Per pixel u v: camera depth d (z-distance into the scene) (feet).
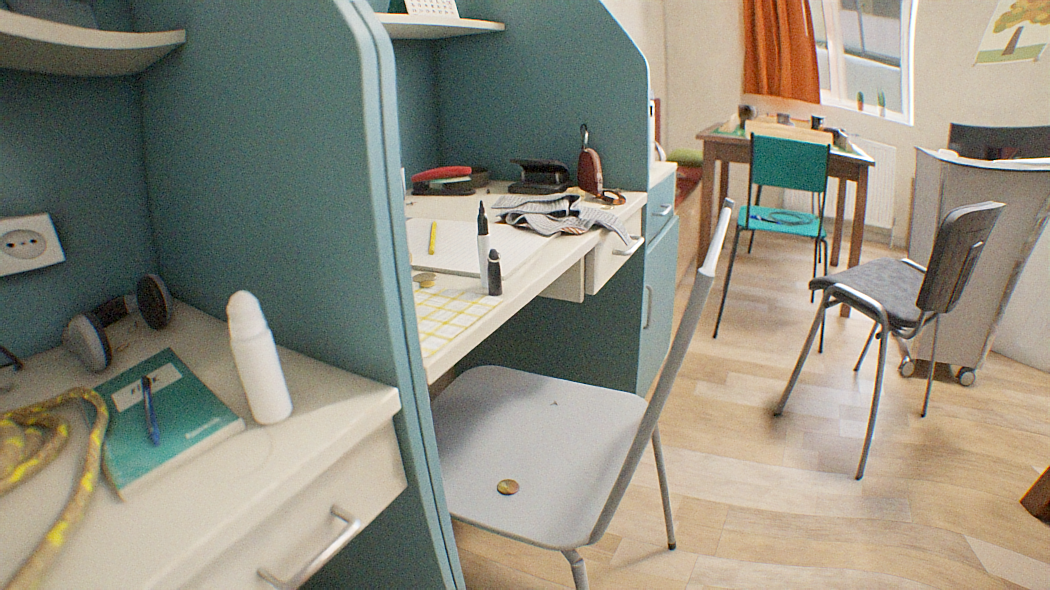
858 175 6.085
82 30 1.116
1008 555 2.698
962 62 7.581
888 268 4.472
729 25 10.259
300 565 1.141
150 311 1.699
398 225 1.338
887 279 4.248
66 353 1.515
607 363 4.238
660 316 5.127
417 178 3.683
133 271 1.964
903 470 3.660
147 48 1.307
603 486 2.307
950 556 2.703
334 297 1.427
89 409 1.122
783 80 9.679
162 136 1.728
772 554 3.240
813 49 9.267
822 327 5.937
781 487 3.948
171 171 1.749
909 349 5.160
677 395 5.467
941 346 4.736
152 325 1.735
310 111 1.232
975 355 4.473
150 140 1.815
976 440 3.758
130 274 1.946
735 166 11.502
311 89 1.205
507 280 2.149
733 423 4.916
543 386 3.127
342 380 1.463
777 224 6.237
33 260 1.394
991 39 7.255
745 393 5.385
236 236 1.593
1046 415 4.019
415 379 1.497
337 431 1.236
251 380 1.187
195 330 1.762
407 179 3.948
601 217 2.916
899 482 3.530
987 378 4.715
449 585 1.828
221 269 1.725
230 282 1.717
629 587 3.199
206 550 0.808
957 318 4.512
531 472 2.423
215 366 1.513
